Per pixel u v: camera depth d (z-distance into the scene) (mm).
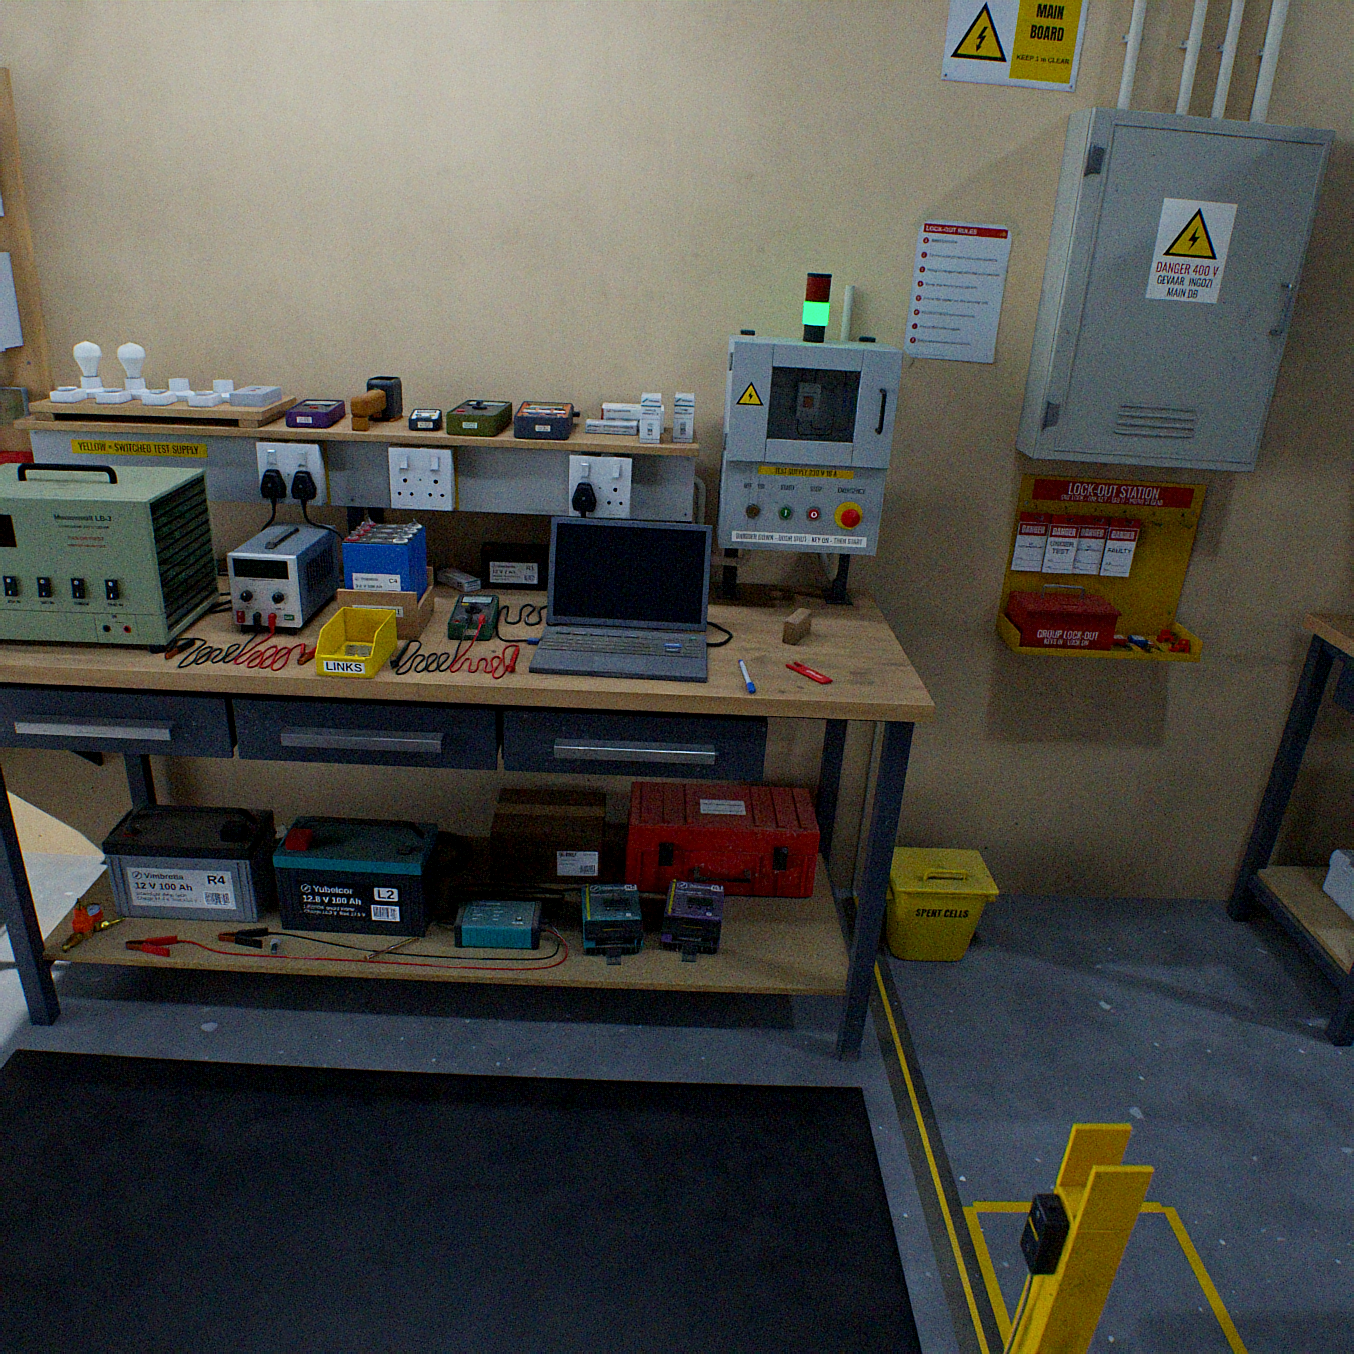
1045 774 2749
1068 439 2258
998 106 2123
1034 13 2053
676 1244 1817
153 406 2105
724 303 2278
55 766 2721
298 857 2232
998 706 2669
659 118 2131
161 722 1911
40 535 1832
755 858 2480
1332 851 2855
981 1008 2446
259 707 1909
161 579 1973
